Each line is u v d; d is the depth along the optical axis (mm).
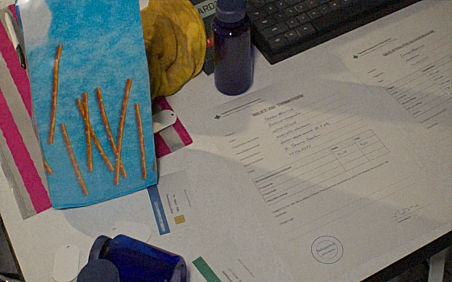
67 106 946
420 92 1140
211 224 991
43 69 926
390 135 1083
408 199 1002
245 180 1040
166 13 1226
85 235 990
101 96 951
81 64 931
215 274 937
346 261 941
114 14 933
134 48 944
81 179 995
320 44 1229
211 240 974
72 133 961
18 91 1186
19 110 1158
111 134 977
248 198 1018
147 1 1334
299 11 1253
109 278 795
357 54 1207
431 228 968
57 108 943
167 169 1061
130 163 1005
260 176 1043
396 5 1272
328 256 947
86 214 1014
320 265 939
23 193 1043
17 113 1154
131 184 1022
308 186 1026
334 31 1232
